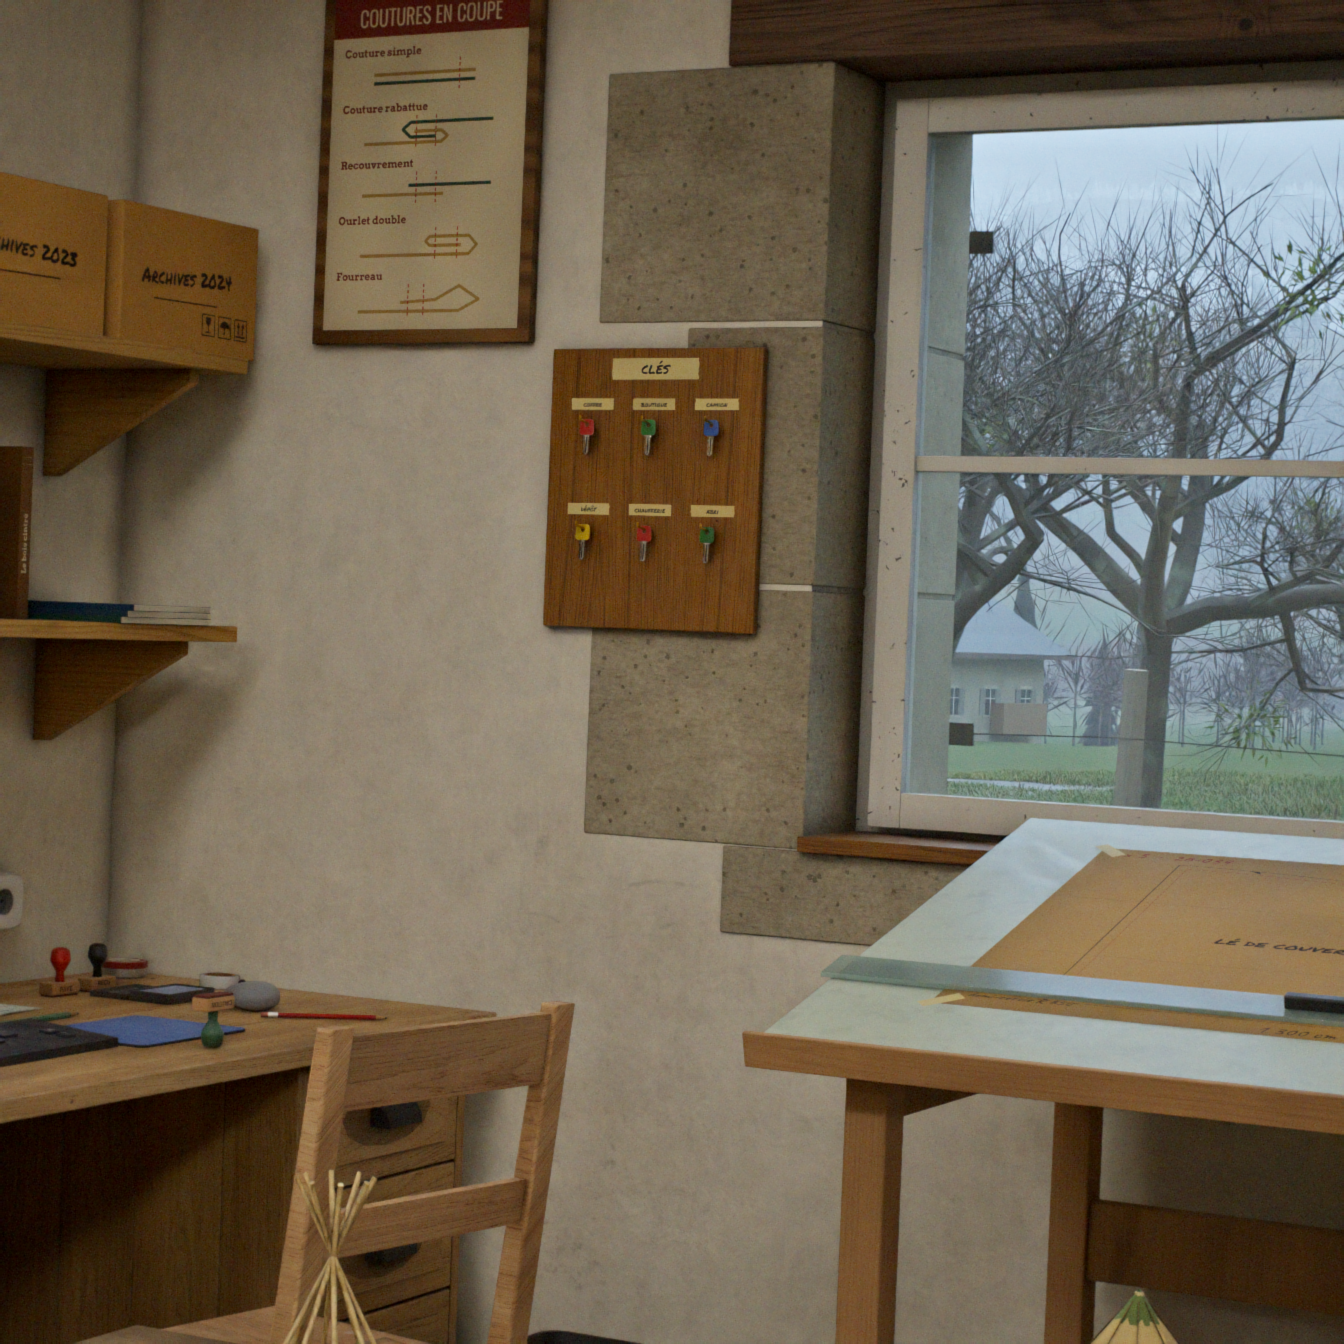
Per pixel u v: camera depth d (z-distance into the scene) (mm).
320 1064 3160
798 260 4275
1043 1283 4100
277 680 4687
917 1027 3297
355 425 4622
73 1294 4235
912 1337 4188
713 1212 4332
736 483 4301
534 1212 3463
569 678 4446
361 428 4617
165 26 4794
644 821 4384
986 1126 4139
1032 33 4108
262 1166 4087
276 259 4692
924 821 4332
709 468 4322
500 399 4503
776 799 4287
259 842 4701
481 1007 4513
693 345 4351
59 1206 4248
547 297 4467
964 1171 4154
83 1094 3615
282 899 4680
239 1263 4104
